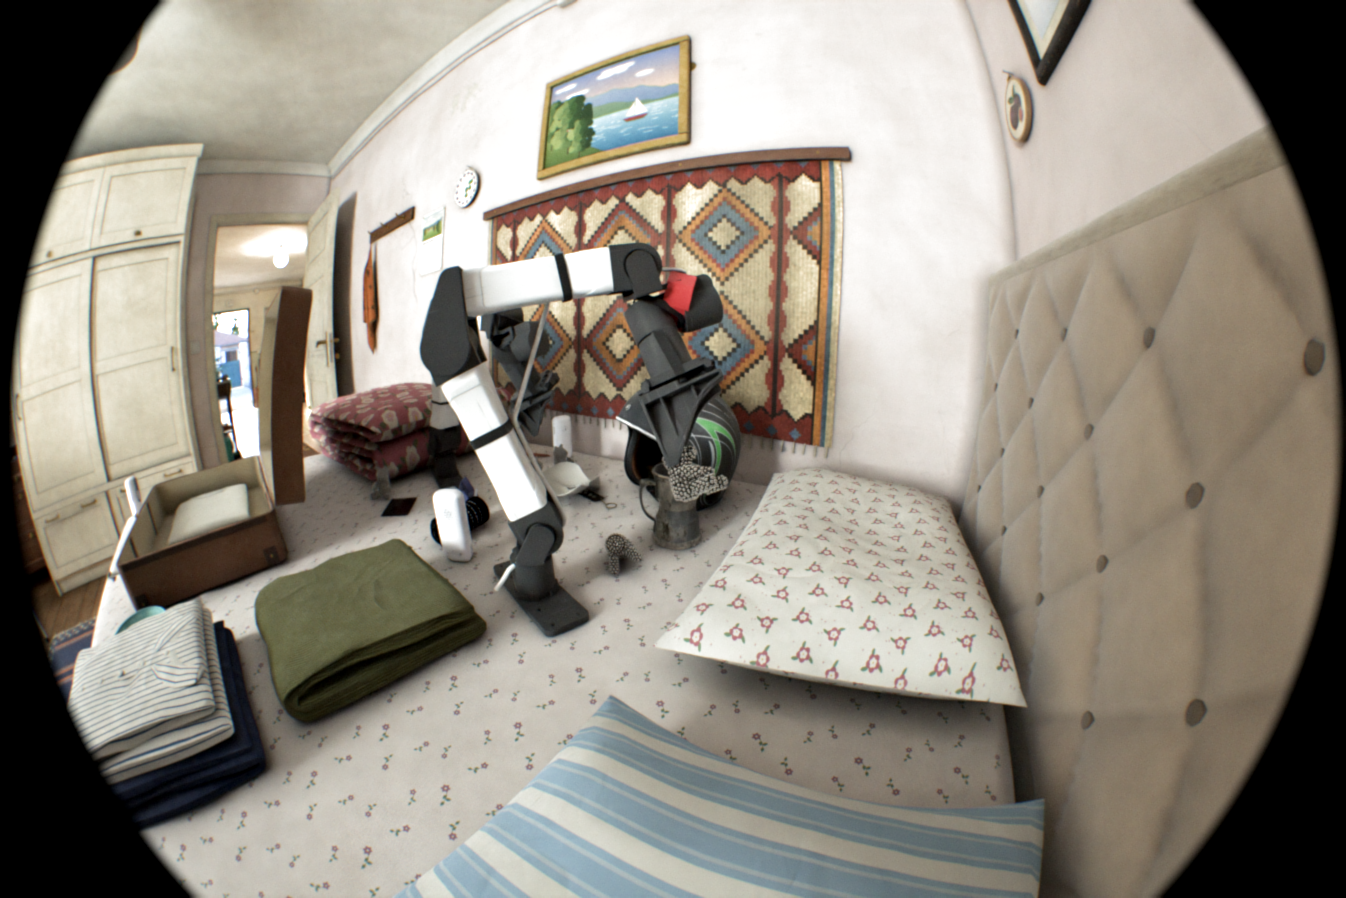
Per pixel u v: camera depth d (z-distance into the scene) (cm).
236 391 876.7
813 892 10.6
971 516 72.1
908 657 33.6
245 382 1011.1
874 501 66.9
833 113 80.4
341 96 131.0
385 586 43.5
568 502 91.1
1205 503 10.3
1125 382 22.5
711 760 24.2
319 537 62.9
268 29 49.0
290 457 52.4
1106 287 24.3
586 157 111.5
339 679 29.5
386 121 167.6
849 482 73.9
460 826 20.6
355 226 197.3
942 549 49.2
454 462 99.8
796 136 86.4
